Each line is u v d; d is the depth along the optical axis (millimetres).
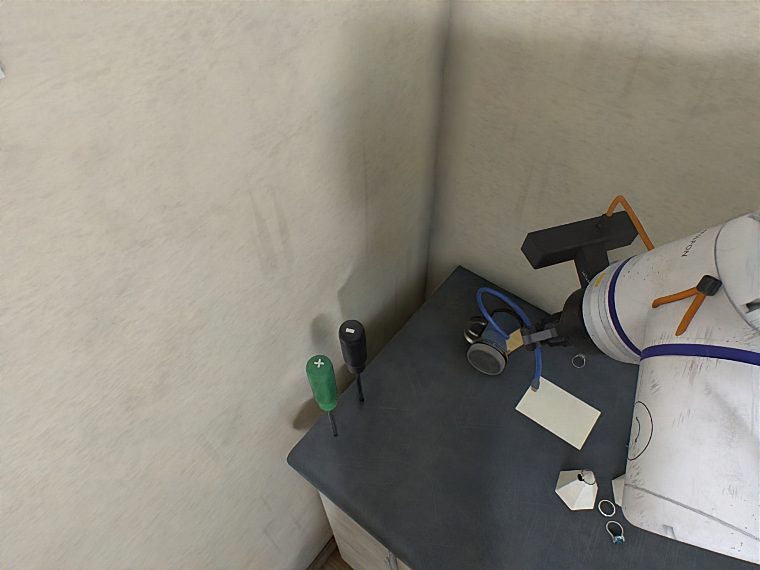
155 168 399
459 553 630
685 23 478
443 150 772
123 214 396
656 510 332
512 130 672
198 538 765
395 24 551
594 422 732
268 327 639
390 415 744
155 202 414
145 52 349
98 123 346
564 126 622
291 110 488
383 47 553
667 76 516
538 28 567
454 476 688
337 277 720
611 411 743
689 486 323
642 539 637
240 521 859
